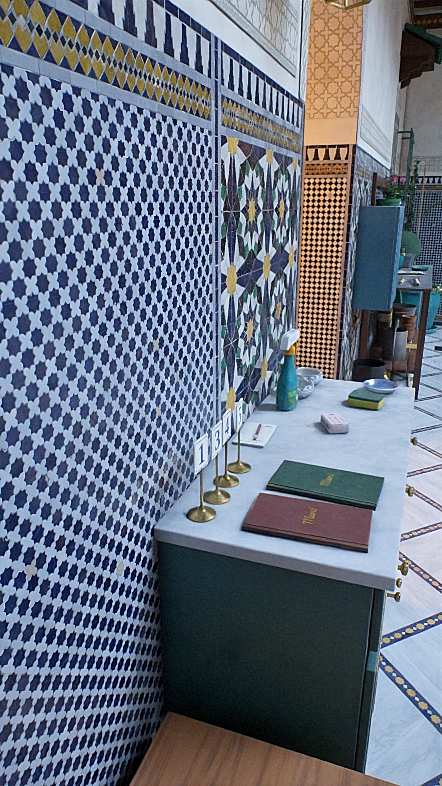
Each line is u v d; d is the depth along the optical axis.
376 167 3.986
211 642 1.070
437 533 2.498
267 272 1.552
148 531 0.997
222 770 0.959
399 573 2.227
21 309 0.614
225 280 1.232
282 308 1.768
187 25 0.916
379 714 1.612
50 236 0.647
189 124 0.967
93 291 0.744
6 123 0.561
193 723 1.046
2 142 0.559
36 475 0.672
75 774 0.845
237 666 1.067
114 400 0.829
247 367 1.471
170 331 0.989
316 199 3.057
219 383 1.272
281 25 1.414
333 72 2.814
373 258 3.377
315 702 1.029
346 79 2.812
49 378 0.675
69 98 0.651
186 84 0.938
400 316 5.186
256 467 1.247
